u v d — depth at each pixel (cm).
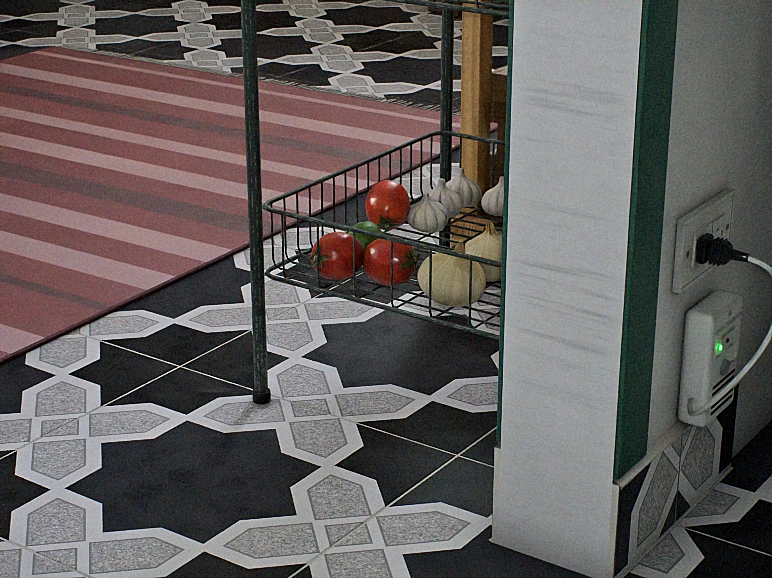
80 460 168.2
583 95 130.5
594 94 129.9
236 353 194.6
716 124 143.6
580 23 128.5
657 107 130.2
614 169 131.0
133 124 291.2
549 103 132.7
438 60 341.1
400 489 162.1
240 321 204.1
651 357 141.1
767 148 156.3
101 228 236.7
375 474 165.1
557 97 132.0
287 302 210.3
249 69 166.1
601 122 130.3
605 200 132.5
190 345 196.9
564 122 132.4
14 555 150.0
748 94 148.7
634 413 140.6
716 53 139.9
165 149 275.8
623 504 142.6
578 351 139.0
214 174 262.0
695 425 150.1
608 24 127.1
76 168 265.4
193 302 210.3
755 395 170.2
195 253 226.4
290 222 239.0
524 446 146.0
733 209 149.5
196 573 147.0
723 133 145.5
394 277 170.7
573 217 134.9
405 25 375.1
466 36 204.3
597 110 130.2
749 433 171.3
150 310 207.7
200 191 253.4
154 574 146.9
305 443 171.8
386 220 187.5
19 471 165.9
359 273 220.5
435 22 378.2
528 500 147.8
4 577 146.4
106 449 170.6
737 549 150.8
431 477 164.5
